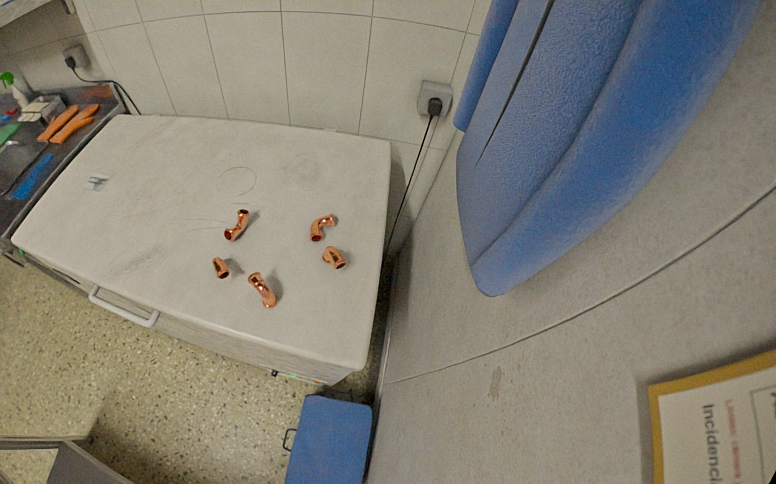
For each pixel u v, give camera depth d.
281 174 0.755
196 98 0.994
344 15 0.641
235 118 1.034
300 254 0.611
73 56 0.857
